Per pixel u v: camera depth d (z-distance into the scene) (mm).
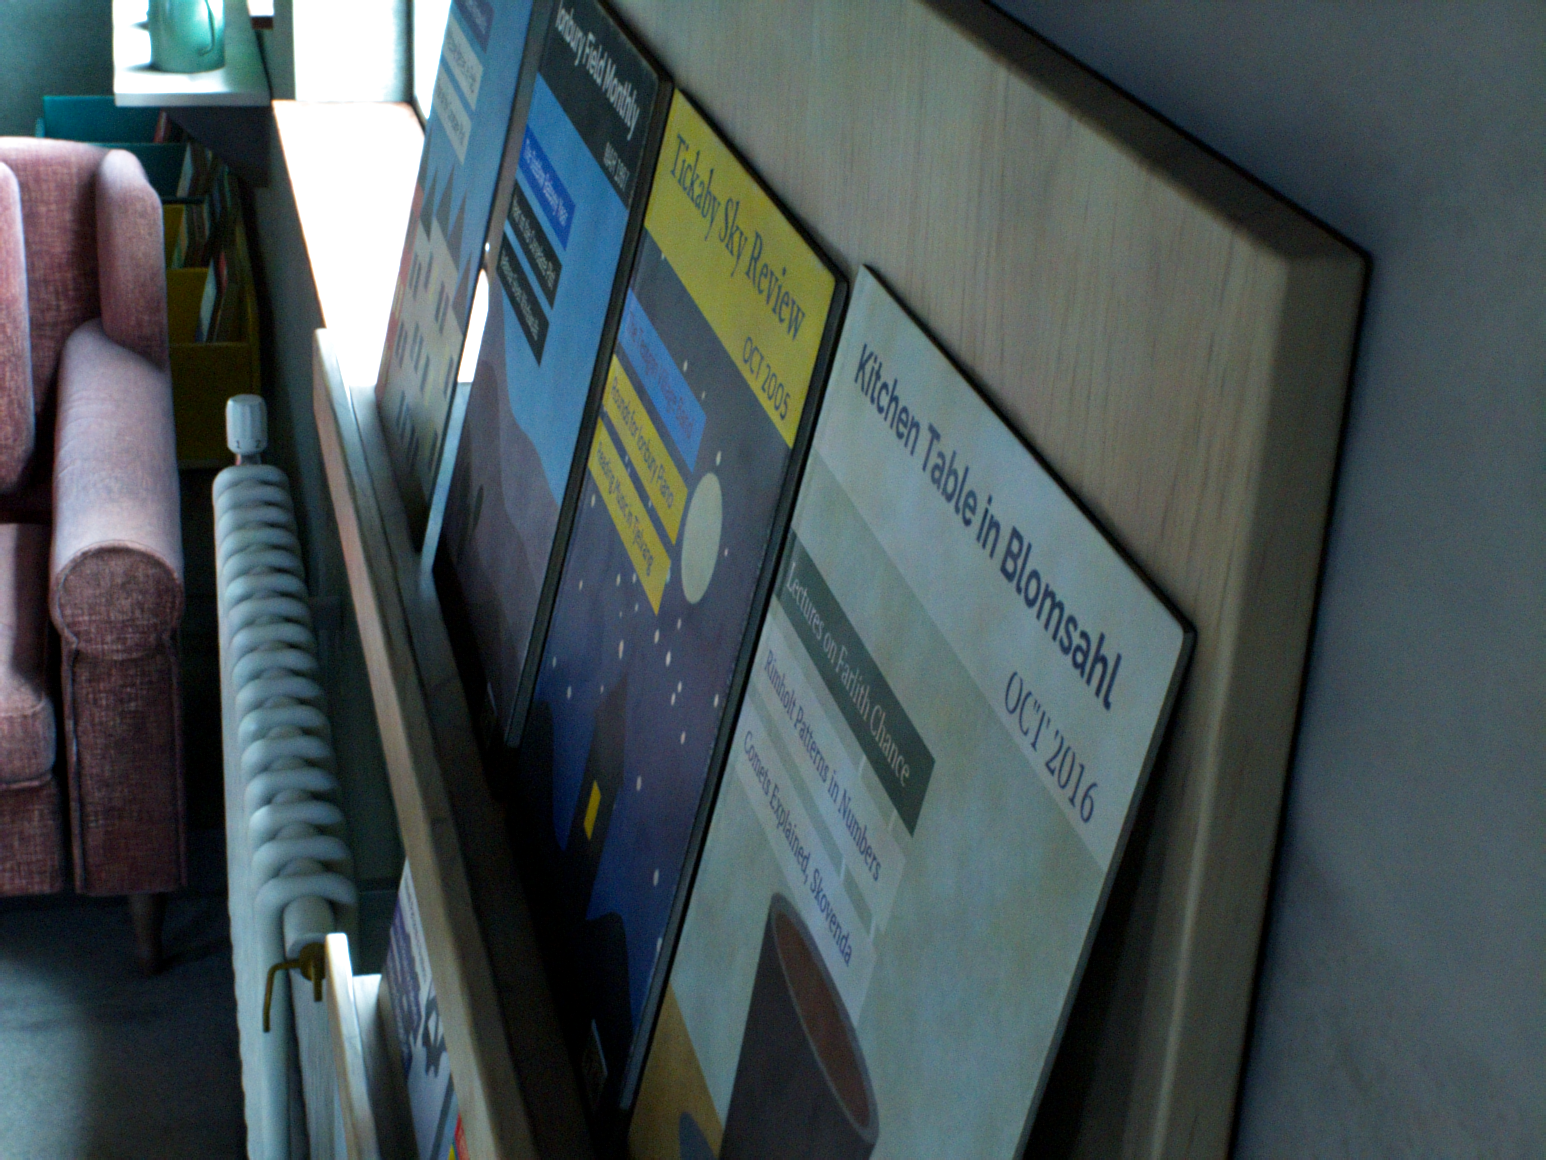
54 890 3170
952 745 513
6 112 5568
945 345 553
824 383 654
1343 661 413
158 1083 3046
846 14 618
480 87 1111
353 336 2313
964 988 491
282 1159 2136
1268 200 418
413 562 1101
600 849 766
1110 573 454
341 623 2760
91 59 5563
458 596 1025
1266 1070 450
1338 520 412
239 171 3824
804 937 582
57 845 3145
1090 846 447
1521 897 362
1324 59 410
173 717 3088
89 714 3057
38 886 3160
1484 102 362
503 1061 715
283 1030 2086
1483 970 373
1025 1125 459
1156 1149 456
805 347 639
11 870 3142
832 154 636
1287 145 424
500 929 834
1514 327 356
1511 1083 367
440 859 814
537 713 870
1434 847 386
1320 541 410
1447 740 381
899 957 526
